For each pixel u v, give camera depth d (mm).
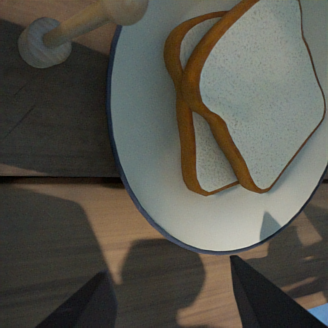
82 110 189
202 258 258
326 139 288
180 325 258
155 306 241
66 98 183
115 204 210
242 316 64
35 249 188
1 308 184
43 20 147
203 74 185
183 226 221
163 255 237
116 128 181
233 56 196
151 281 235
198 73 183
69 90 183
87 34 183
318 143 287
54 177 206
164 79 209
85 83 187
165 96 212
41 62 151
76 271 204
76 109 187
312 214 326
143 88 196
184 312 258
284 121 234
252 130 216
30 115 175
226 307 282
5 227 178
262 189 232
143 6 82
